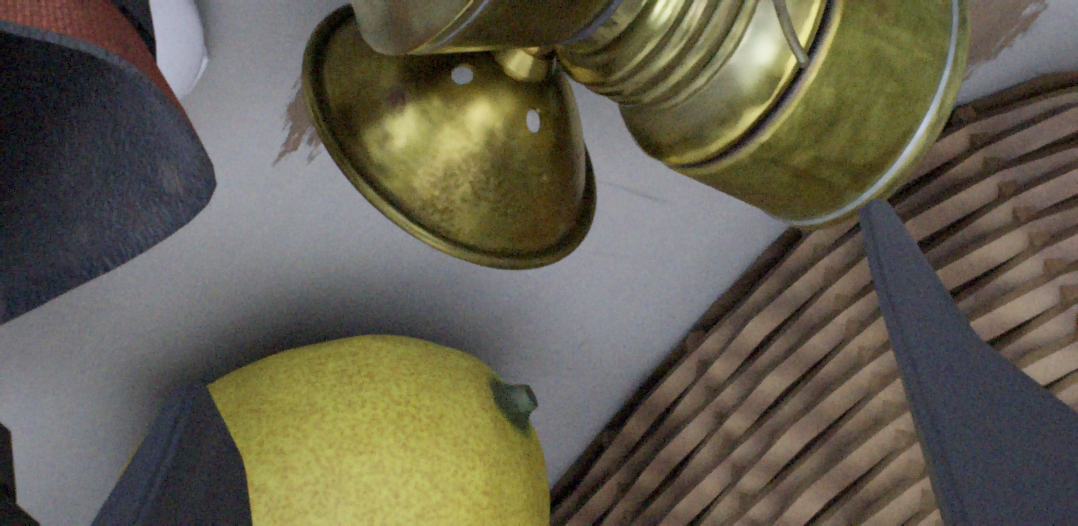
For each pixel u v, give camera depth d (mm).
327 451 347
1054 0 370
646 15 275
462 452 353
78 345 373
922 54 288
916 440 356
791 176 292
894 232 177
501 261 297
